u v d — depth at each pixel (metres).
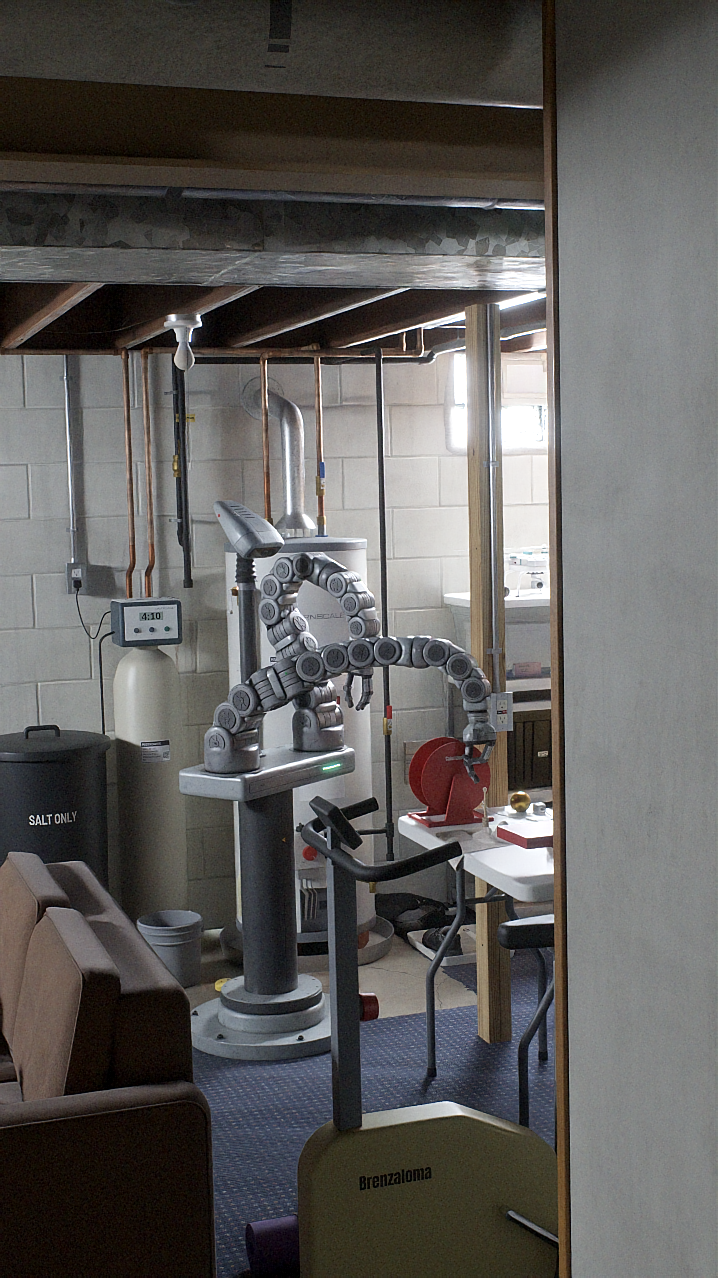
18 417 5.881
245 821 4.966
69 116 1.589
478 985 4.977
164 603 5.808
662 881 1.256
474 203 1.944
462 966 5.712
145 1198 2.944
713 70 1.124
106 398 5.978
